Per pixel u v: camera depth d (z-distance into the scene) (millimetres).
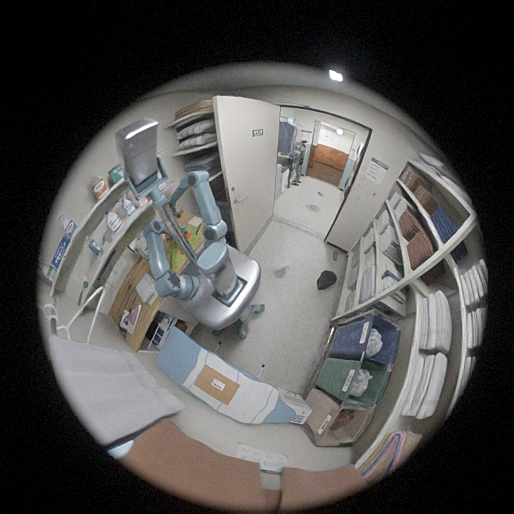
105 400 78
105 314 716
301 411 883
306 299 1814
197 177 484
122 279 866
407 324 749
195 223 1163
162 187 740
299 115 1451
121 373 218
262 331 1656
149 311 835
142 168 189
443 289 387
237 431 554
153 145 145
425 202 345
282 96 392
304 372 1457
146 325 793
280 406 660
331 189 3042
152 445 73
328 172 3674
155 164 222
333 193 2947
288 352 1558
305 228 2309
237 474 92
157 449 72
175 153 672
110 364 193
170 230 462
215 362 768
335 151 3257
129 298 867
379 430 351
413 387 258
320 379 1194
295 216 2434
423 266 409
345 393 673
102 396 79
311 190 2907
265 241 2172
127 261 867
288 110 1246
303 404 998
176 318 1219
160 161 230
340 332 1346
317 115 1269
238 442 439
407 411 192
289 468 130
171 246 1061
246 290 782
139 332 766
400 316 877
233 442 425
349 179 2327
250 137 695
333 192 2973
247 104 359
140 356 735
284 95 373
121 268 820
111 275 724
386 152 496
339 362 1048
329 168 3929
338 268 2007
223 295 701
